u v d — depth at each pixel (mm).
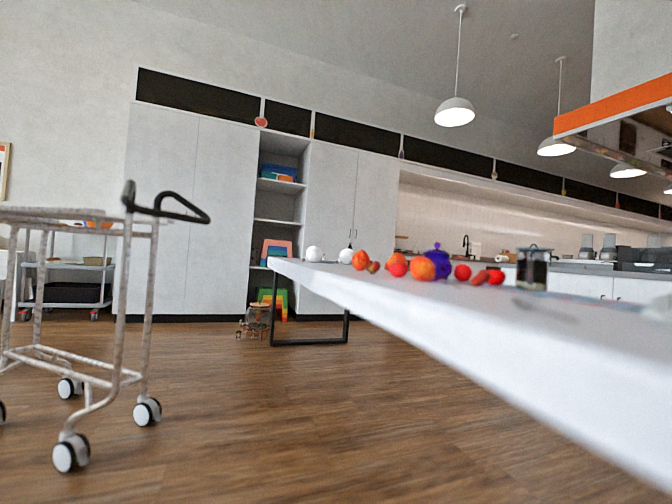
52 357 1372
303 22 3377
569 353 300
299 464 1110
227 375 1829
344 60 3997
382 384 1876
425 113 4692
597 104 2359
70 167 3061
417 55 3782
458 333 447
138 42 3257
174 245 2849
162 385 1631
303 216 3411
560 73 3617
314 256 1969
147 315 1164
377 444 1266
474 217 5111
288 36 3620
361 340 2821
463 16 3113
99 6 3116
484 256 5215
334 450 1206
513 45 3464
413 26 3309
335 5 3107
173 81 2819
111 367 1216
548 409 312
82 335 2324
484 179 4294
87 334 2357
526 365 342
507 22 3139
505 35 3322
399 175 4156
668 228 6625
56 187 3022
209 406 1460
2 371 1208
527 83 4162
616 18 2388
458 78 4188
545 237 5803
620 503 1019
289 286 3869
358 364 2191
